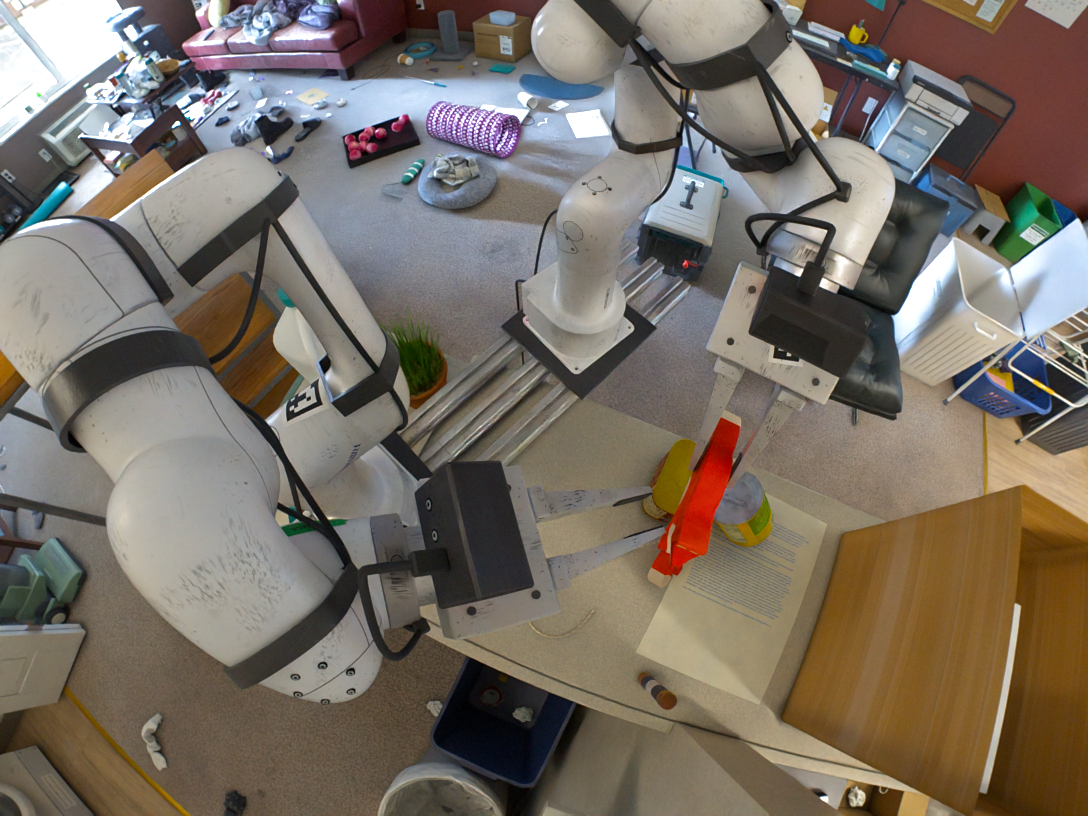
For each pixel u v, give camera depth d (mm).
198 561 139
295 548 183
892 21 1672
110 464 149
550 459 647
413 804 947
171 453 150
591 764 723
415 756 1169
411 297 1877
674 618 554
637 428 666
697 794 347
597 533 604
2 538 1159
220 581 145
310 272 252
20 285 110
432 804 1049
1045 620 308
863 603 459
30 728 1034
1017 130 1720
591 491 343
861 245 254
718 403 361
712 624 549
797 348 230
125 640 1244
